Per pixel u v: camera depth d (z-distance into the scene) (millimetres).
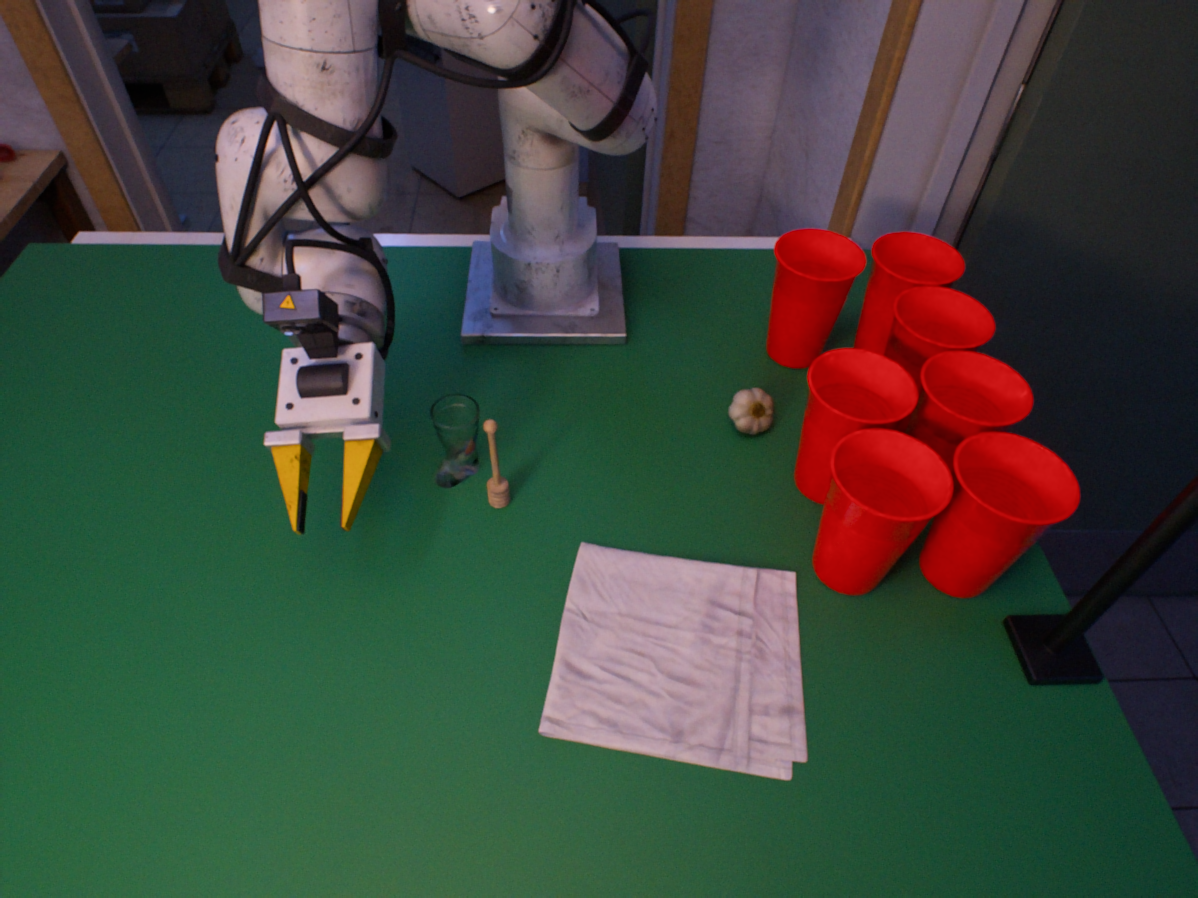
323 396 614
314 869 533
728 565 704
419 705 613
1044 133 938
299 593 677
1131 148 954
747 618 670
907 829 563
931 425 691
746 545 727
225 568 691
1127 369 1227
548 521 738
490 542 719
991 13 874
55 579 678
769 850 551
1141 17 842
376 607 670
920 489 649
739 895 531
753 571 693
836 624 674
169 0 2965
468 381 862
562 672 625
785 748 598
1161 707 1569
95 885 523
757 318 954
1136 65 880
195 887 524
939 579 689
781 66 1388
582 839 552
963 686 639
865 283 1010
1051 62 887
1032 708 628
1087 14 839
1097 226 1034
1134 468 1408
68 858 533
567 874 537
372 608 669
